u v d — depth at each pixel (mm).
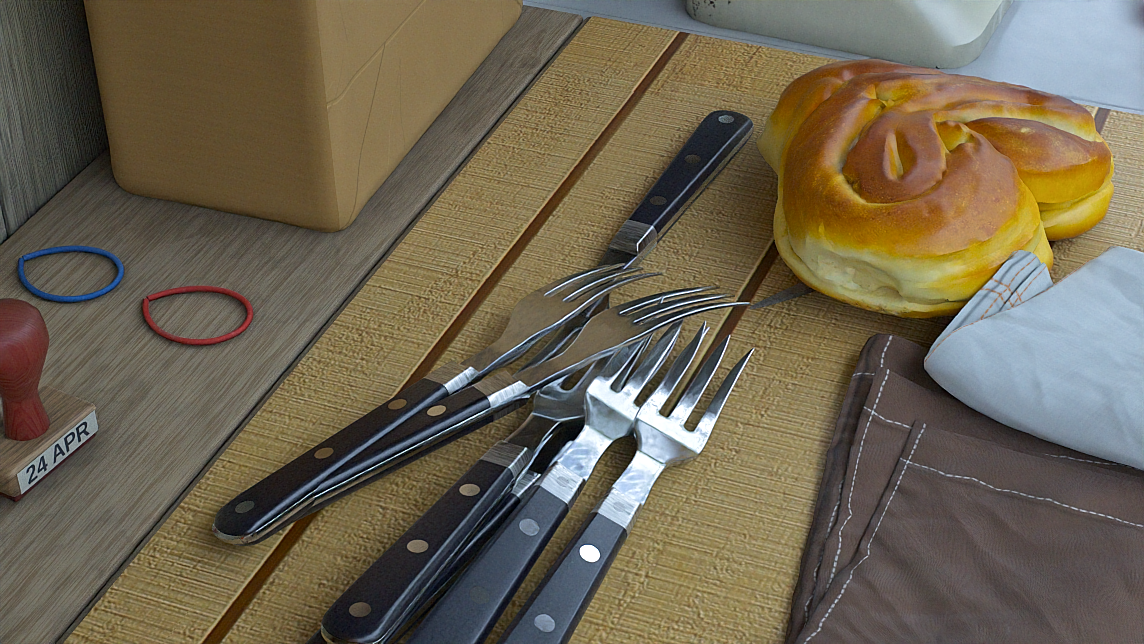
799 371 791
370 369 799
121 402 791
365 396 786
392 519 732
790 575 705
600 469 750
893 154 809
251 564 716
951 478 728
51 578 716
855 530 710
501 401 754
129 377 803
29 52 874
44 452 747
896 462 738
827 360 796
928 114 830
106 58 863
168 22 843
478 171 906
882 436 746
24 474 741
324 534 727
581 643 682
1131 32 1051
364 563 715
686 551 715
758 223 869
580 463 734
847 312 819
